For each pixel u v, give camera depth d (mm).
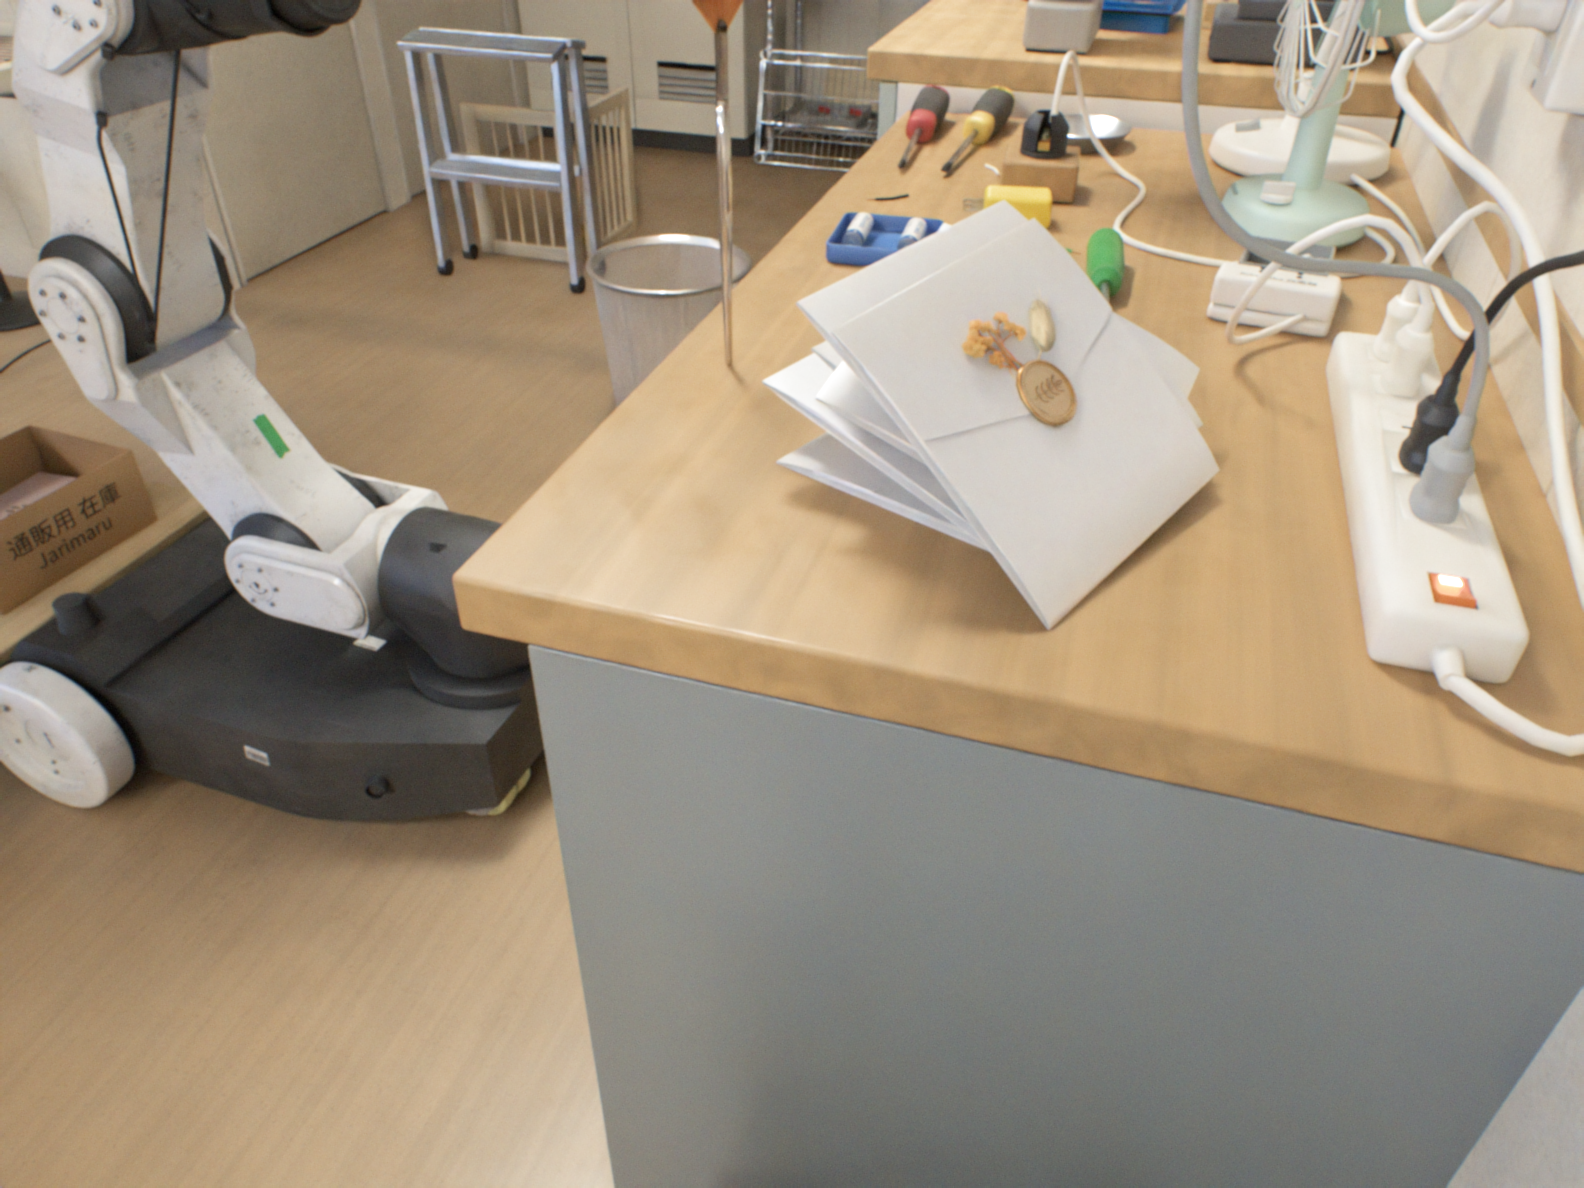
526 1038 1197
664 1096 683
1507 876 408
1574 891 403
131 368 1316
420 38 2654
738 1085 650
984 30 1248
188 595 1505
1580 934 413
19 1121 1123
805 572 492
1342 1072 491
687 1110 684
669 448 581
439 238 2918
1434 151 913
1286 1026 486
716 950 583
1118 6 1234
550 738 528
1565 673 441
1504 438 596
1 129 2701
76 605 1390
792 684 462
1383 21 763
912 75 1167
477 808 1376
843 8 3940
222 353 1368
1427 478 475
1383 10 757
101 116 1090
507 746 1364
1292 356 678
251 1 991
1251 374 658
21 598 1536
